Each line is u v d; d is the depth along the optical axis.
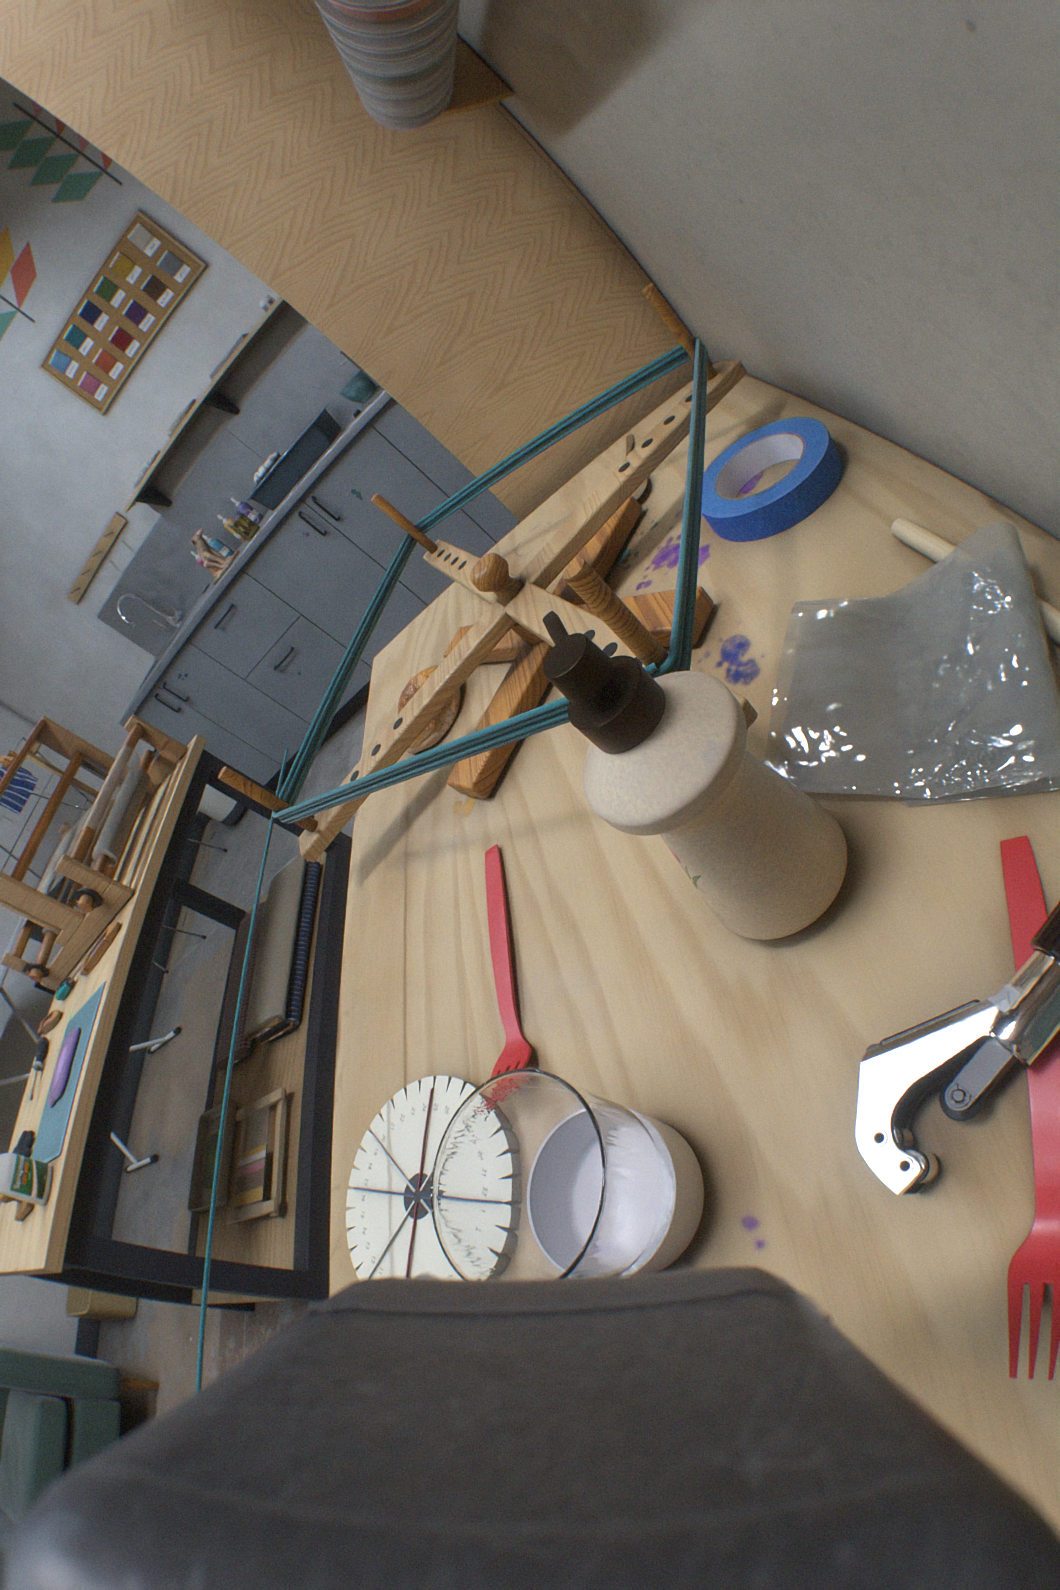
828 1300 0.193
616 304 0.638
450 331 0.645
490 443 0.746
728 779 0.214
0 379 2.122
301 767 0.573
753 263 0.371
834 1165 0.221
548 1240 0.260
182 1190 2.056
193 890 2.178
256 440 2.578
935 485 0.350
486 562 0.499
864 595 0.354
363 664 2.846
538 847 0.448
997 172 0.134
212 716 2.931
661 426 0.501
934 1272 0.174
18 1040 2.485
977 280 0.191
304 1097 1.468
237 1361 1.397
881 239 0.226
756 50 0.172
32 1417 1.207
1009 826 0.237
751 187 0.284
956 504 0.332
